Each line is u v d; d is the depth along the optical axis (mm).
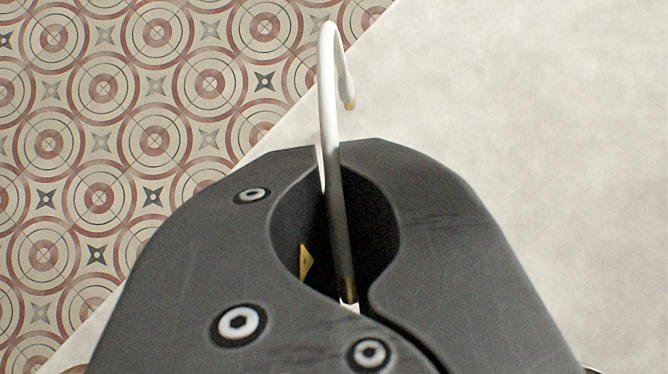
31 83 1269
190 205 103
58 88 1261
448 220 84
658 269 262
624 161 270
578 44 279
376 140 137
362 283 132
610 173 270
